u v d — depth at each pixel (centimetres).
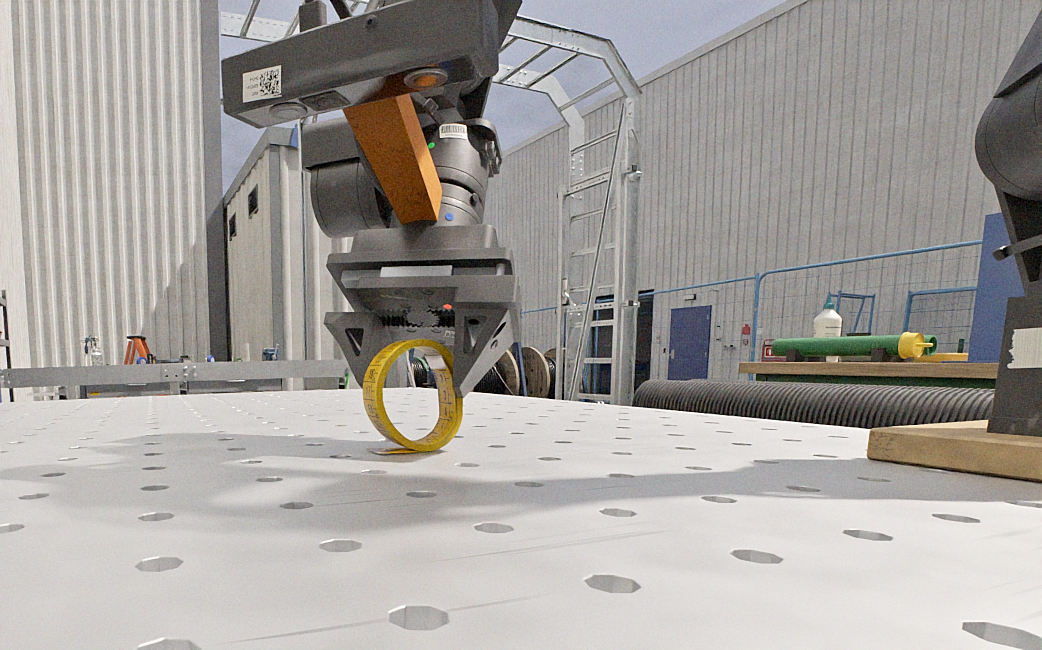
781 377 187.6
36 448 38.2
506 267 30.5
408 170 29.7
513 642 10.6
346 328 34.9
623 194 421.9
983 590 11.8
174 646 11.0
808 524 17.3
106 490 24.5
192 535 17.8
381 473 28.3
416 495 23.5
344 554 15.8
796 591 12.2
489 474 26.6
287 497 22.8
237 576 14.3
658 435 39.6
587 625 11.1
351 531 18.0
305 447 36.3
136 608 12.4
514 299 29.0
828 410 131.4
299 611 12.2
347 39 23.0
